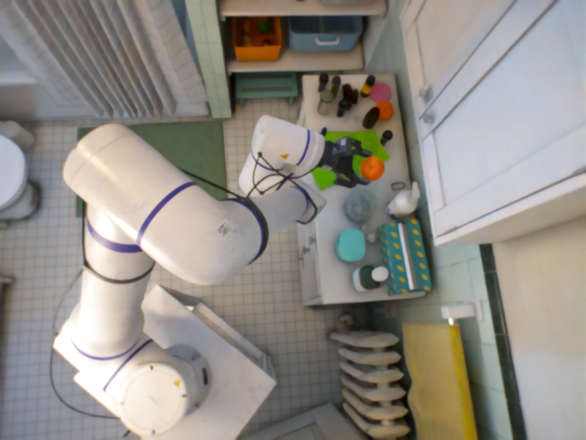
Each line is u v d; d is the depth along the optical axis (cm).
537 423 88.6
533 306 87.8
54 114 221.4
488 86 71.5
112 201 54.3
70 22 146.6
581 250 74.0
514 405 94.9
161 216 53.2
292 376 206.6
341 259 134.7
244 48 185.3
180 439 117.7
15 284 205.5
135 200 53.6
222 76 194.8
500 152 69.1
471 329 113.0
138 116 229.6
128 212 54.0
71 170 55.1
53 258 209.8
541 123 59.0
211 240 53.6
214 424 119.3
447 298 126.4
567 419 79.8
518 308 92.9
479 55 72.6
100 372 95.1
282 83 228.2
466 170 80.3
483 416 109.3
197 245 53.0
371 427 150.9
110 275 67.8
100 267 66.7
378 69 180.2
